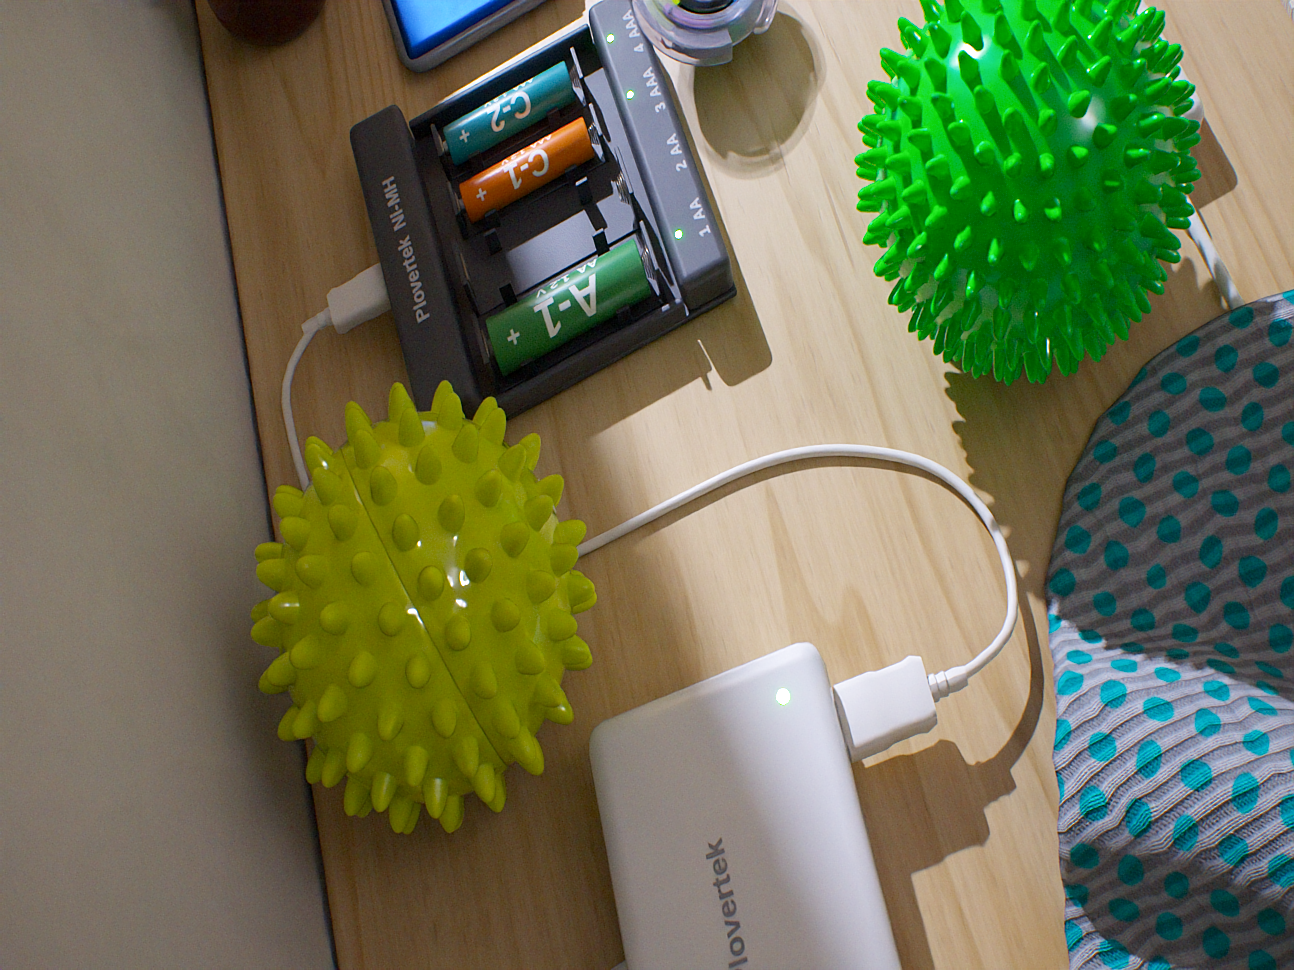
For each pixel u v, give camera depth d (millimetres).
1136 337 399
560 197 447
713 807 349
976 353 362
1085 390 396
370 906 386
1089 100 329
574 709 394
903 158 353
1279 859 319
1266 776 323
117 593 313
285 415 433
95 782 279
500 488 335
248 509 422
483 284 441
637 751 357
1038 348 359
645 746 357
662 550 405
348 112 480
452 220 452
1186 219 364
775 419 412
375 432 348
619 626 400
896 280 419
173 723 324
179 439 379
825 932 334
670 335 428
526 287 437
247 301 462
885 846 365
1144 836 332
